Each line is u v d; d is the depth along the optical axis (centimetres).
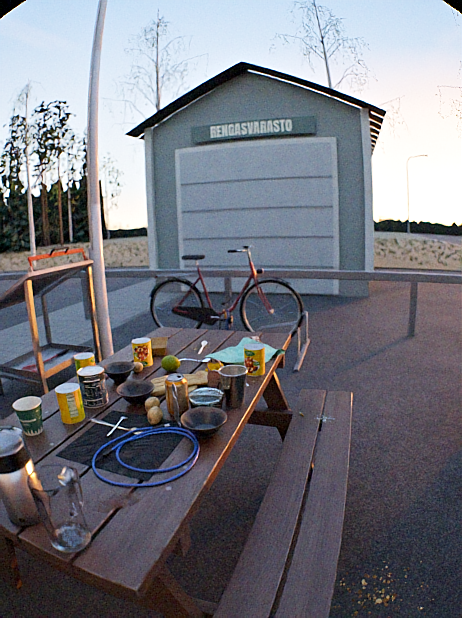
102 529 65.7
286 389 292.9
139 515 68.7
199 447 93.8
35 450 89.7
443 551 120.0
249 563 86.5
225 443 95.4
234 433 100.3
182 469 84.6
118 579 51.7
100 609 103.4
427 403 251.5
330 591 74.3
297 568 83.5
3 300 271.5
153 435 99.5
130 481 79.7
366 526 145.4
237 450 214.0
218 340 181.9
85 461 86.5
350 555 129.9
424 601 97.3
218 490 178.9
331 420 159.5
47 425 103.3
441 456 187.6
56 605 100.9
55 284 323.4
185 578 123.4
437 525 136.4
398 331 427.5
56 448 93.1
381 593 106.8
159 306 609.6
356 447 208.5
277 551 90.3
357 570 121.1
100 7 255.0
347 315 510.4
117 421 107.0
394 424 229.1
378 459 194.4
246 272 451.1
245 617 68.6
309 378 311.3
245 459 204.8
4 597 97.4
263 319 506.0
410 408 247.4
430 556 119.4
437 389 271.5
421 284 741.0
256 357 136.4
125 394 119.0
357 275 413.1
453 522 135.4
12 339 448.5
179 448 93.4
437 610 91.2
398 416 238.5
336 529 96.5
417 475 175.2
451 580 103.2
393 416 239.3
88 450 91.4
